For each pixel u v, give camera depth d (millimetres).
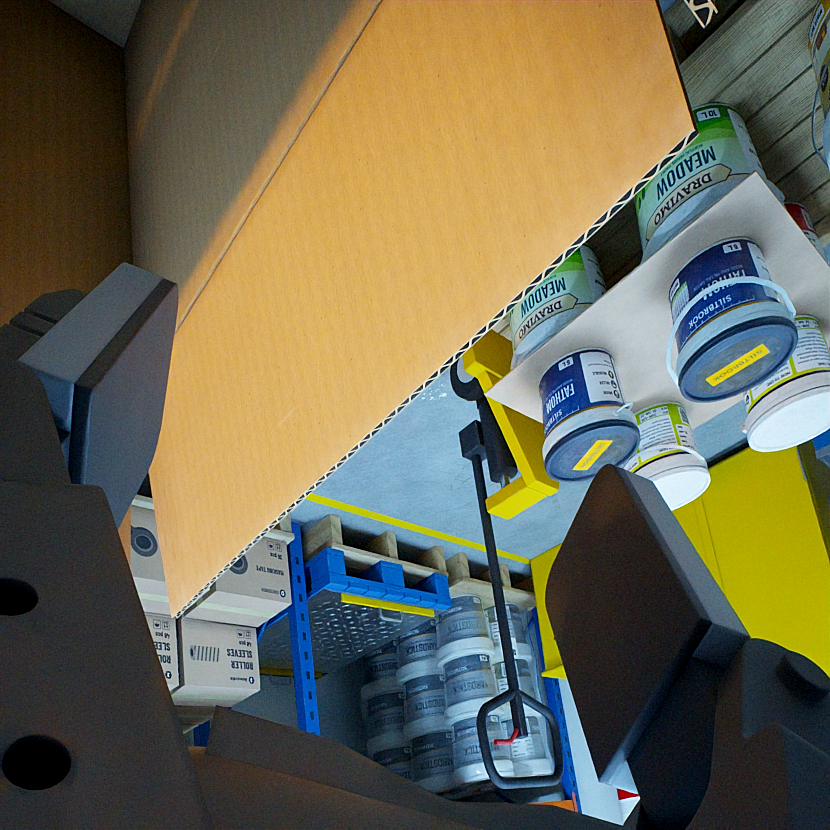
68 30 465
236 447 343
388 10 256
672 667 79
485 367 2015
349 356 277
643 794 81
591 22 195
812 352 1702
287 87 308
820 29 1340
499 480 2250
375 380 266
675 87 177
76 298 86
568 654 103
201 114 378
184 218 388
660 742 80
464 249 232
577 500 3479
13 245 401
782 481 3032
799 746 50
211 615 2938
